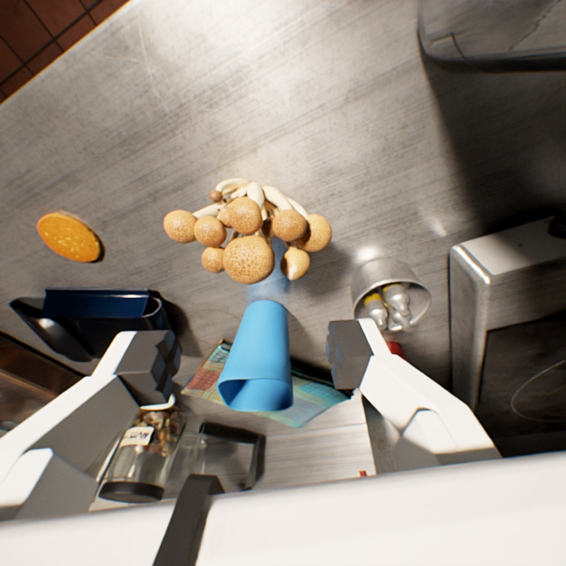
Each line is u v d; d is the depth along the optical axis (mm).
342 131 168
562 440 379
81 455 60
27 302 269
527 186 190
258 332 231
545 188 191
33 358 336
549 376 250
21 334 323
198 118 164
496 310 193
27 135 172
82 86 154
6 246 233
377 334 78
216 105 159
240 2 130
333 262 240
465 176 186
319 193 196
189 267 246
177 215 142
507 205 201
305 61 145
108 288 255
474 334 220
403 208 203
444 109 159
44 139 173
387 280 205
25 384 322
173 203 203
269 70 148
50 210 208
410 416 66
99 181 192
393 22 134
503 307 191
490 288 178
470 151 175
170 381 77
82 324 253
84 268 249
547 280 172
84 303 252
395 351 310
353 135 169
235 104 159
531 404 292
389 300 213
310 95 155
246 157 179
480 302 191
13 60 815
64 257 240
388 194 196
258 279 140
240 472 532
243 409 233
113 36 139
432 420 55
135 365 66
